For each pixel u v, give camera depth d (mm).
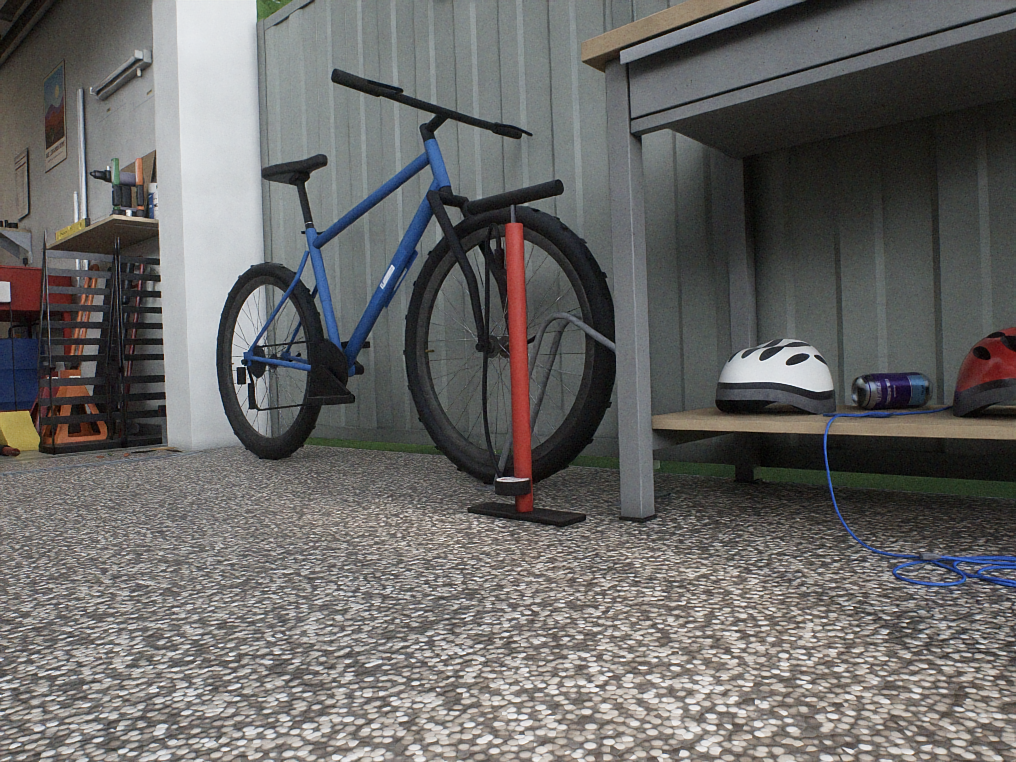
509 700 613
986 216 1368
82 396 3103
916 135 1445
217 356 2649
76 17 4157
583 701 606
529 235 1654
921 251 1448
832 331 1571
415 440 2490
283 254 3020
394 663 700
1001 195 1352
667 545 1115
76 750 547
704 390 1770
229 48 2997
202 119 2909
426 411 1901
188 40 2867
